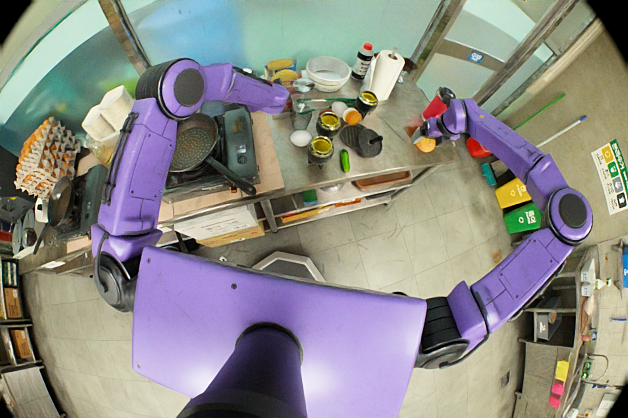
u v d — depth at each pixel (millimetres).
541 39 484
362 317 202
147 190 239
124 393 1071
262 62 1977
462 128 389
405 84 955
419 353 225
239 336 186
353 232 1616
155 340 175
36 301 1050
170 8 590
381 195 1405
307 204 1135
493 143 307
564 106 859
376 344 196
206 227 873
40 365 788
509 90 1296
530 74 952
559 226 165
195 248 1329
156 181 251
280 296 201
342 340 195
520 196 1517
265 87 423
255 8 2208
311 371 185
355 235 1612
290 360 131
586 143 742
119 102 560
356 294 210
